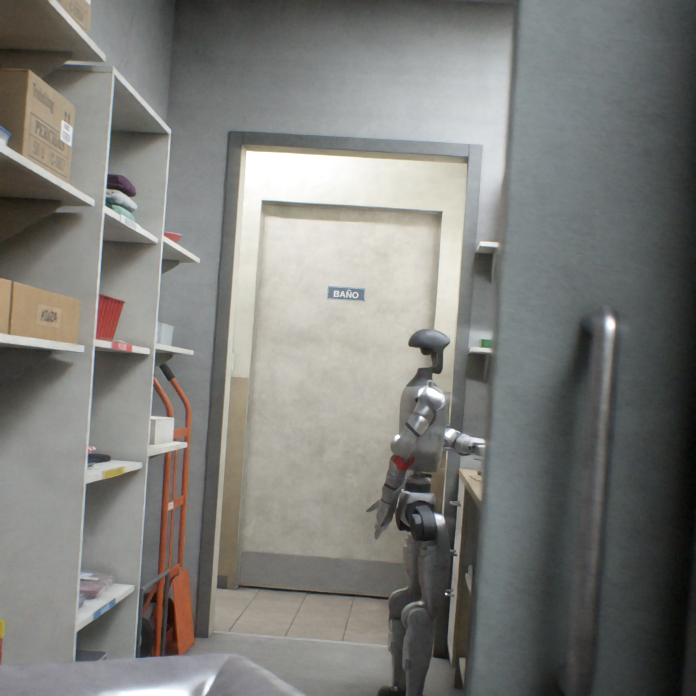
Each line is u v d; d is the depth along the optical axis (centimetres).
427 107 452.6
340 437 575.0
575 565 67.0
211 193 458.4
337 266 574.0
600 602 62.3
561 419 66.9
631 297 66.6
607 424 61.6
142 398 332.8
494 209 451.6
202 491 460.2
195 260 391.5
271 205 575.6
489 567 67.3
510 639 67.3
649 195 66.4
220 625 486.1
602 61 66.5
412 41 452.6
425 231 571.1
